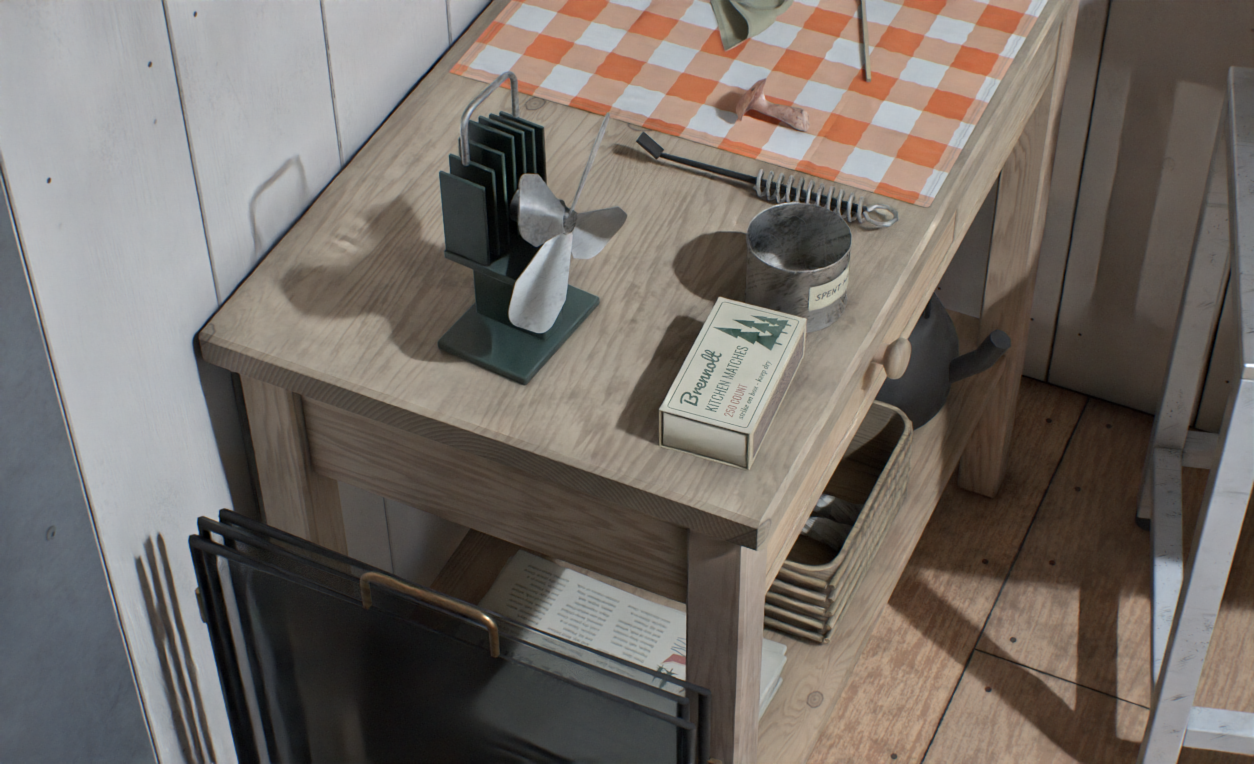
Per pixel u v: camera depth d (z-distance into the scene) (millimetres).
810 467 1542
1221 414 2545
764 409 1502
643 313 1618
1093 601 2392
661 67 1830
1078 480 2520
